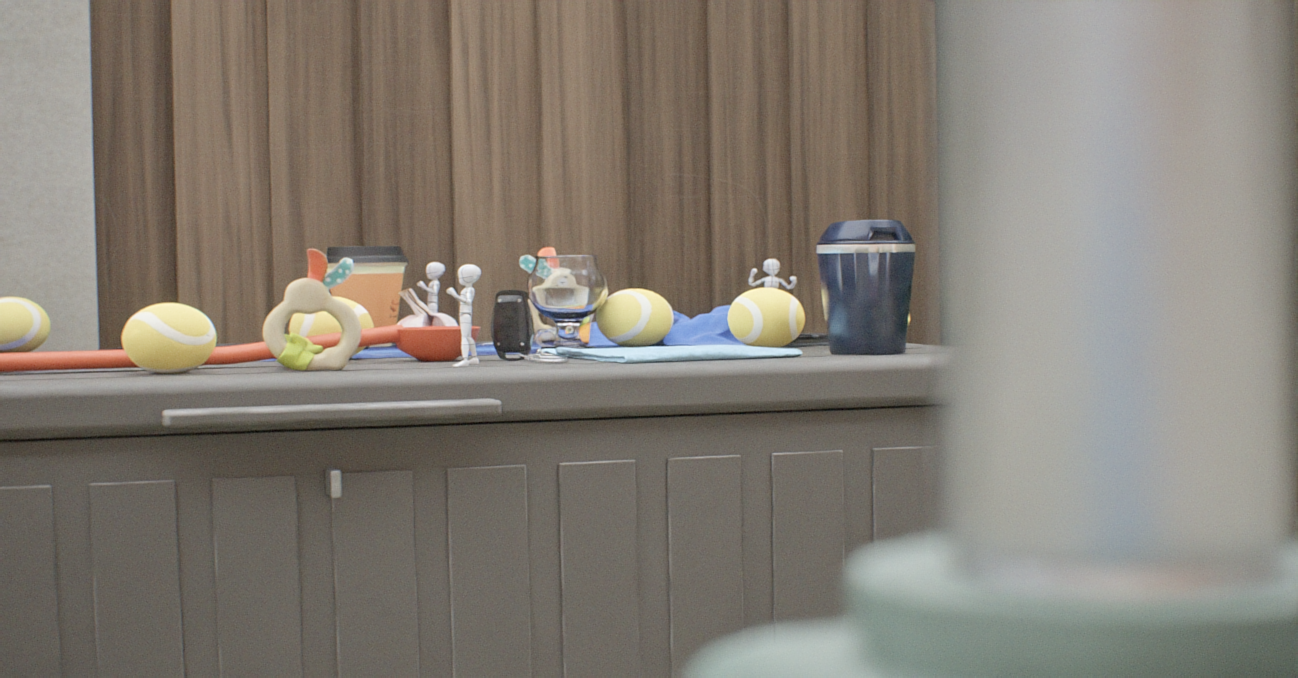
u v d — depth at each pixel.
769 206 2.252
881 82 2.279
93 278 1.985
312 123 2.084
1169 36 0.208
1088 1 0.209
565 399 1.535
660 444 1.576
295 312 1.532
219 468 1.468
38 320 1.826
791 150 2.258
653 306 1.816
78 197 1.976
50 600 1.432
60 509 1.434
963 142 0.220
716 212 2.223
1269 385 0.215
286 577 1.485
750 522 1.604
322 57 2.085
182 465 1.460
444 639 1.529
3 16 1.943
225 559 1.470
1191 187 0.209
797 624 1.619
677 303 2.221
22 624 1.426
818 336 1.855
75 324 1.982
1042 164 0.212
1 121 1.948
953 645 0.211
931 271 2.321
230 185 2.062
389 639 1.513
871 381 1.615
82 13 1.967
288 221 2.077
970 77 0.219
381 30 2.096
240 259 2.070
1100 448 0.212
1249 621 0.203
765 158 2.247
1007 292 0.216
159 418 1.439
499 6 2.141
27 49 1.952
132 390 1.433
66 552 1.437
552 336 1.976
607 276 2.197
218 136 2.054
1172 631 0.202
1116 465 0.211
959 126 0.221
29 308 1.825
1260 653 0.203
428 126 2.124
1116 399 0.211
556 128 2.161
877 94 2.277
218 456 1.468
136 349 1.499
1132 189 0.209
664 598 1.584
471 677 1.535
